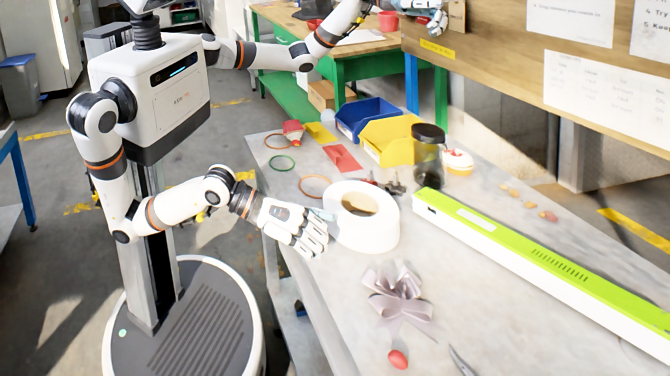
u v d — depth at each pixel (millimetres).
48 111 3526
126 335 1134
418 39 1129
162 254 1251
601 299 552
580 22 685
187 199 757
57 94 3815
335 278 688
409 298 613
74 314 1482
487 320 586
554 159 1801
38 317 1490
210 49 1082
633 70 618
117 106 808
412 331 584
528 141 1781
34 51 3709
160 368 1031
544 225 740
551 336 553
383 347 568
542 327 566
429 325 589
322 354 1064
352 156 1035
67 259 1759
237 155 2410
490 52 885
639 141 624
